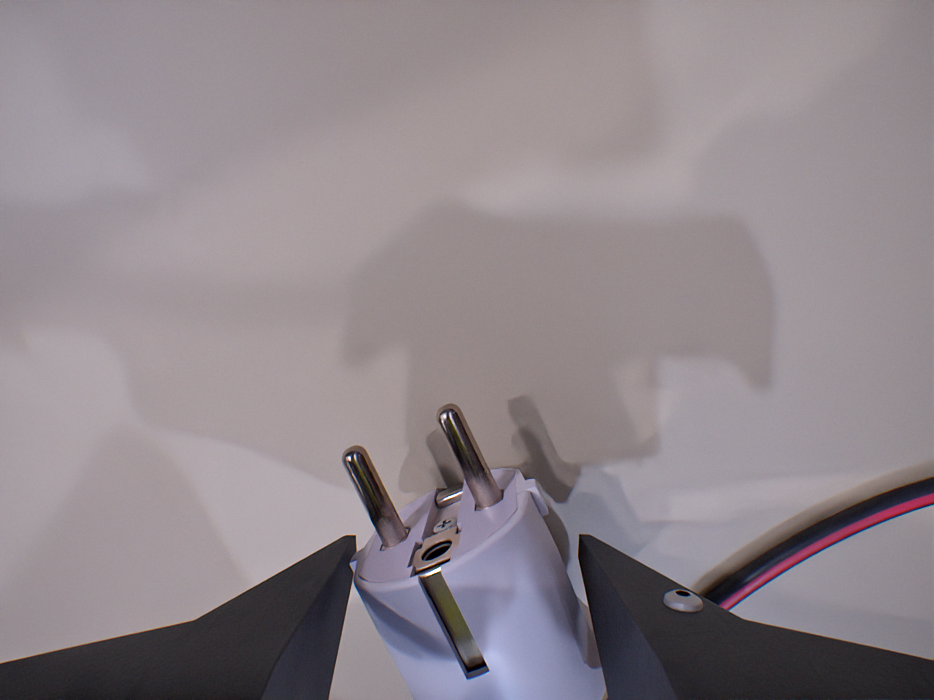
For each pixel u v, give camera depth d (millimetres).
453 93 128
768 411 133
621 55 125
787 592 138
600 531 140
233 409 142
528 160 129
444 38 127
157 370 142
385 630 106
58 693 69
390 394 139
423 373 137
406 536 119
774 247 128
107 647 78
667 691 71
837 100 123
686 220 128
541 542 107
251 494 145
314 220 135
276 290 137
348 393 140
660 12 123
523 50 126
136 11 131
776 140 125
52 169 137
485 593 99
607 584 101
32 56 134
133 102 134
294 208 134
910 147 123
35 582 153
